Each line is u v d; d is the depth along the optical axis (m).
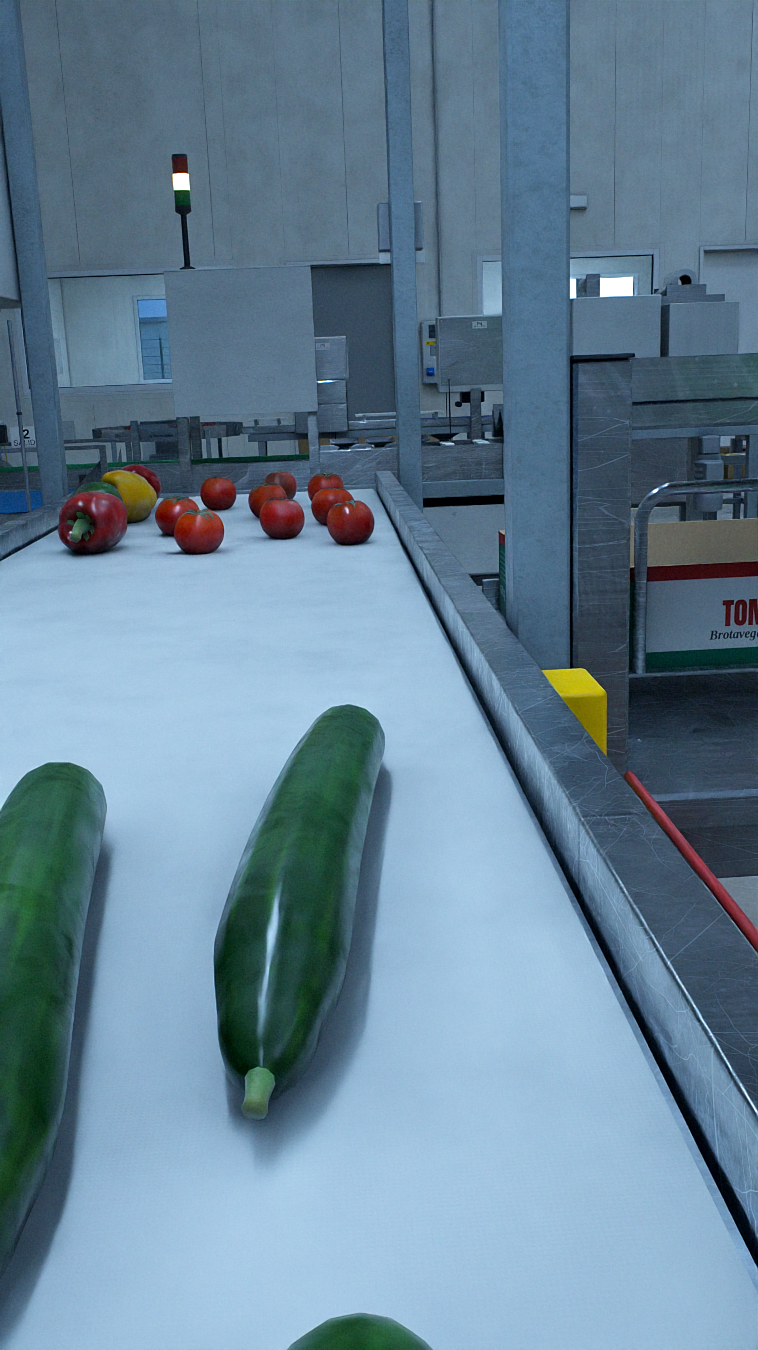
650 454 7.129
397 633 0.970
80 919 0.399
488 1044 0.371
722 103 10.037
